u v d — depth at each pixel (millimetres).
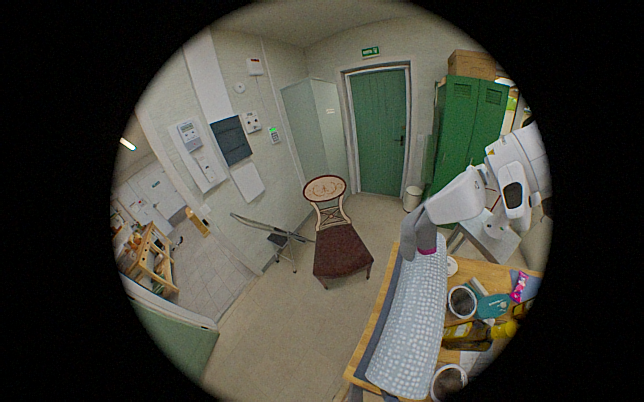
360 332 909
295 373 666
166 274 1366
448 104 750
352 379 238
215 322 999
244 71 767
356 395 177
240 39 562
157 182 2312
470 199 115
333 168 1748
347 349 809
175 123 485
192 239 2346
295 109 1283
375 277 1302
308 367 709
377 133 1769
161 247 1880
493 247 458
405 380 129
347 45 988
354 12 546
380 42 838
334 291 1265
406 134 1549
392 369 159
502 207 427
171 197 2813
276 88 1128
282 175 1574
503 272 320
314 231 1990
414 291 286
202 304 1165
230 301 1232
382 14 543
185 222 3144
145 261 926
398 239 1609
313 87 1059
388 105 1432
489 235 517
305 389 553
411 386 116
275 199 1555
